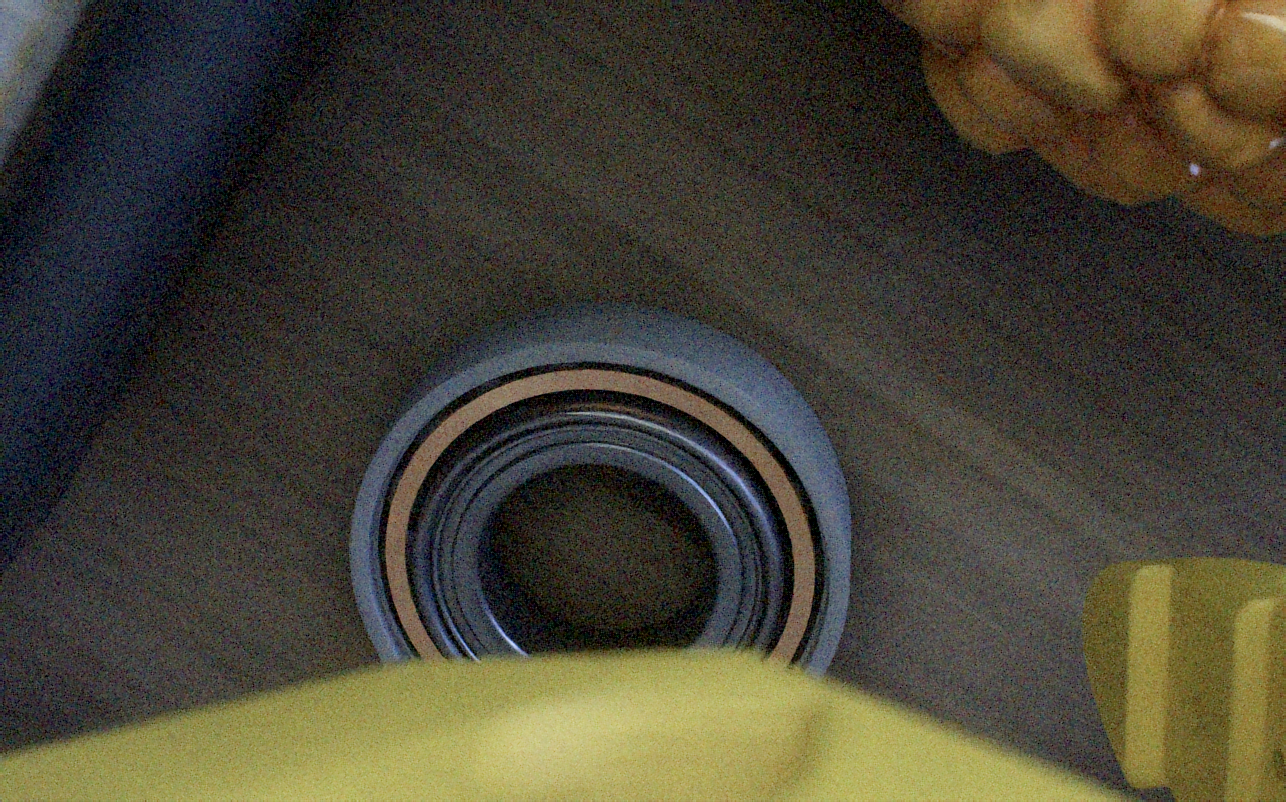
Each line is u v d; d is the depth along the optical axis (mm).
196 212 99
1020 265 123
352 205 126
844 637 134
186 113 92
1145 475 128
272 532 135
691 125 122
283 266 128
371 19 121
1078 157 93
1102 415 127
